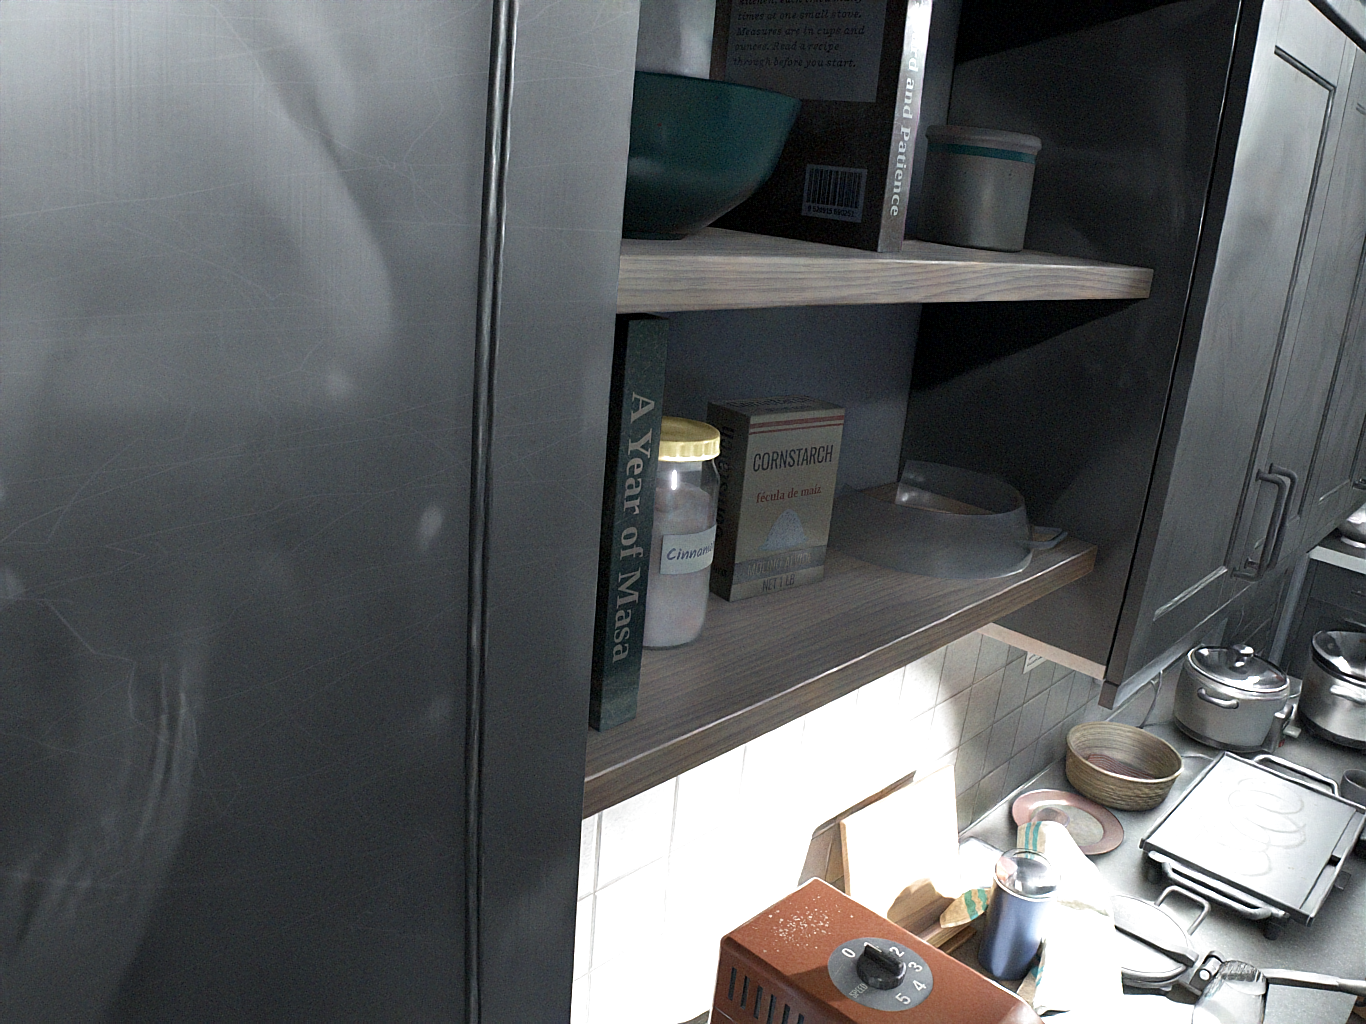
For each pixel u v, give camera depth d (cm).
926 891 148.9
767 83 78.5
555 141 39.5
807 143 77.0
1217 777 190.9
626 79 41.0
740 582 88.0
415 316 38.1
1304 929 156.2
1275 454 137.7
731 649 79.3
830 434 89.5
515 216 39.2
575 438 44.6
